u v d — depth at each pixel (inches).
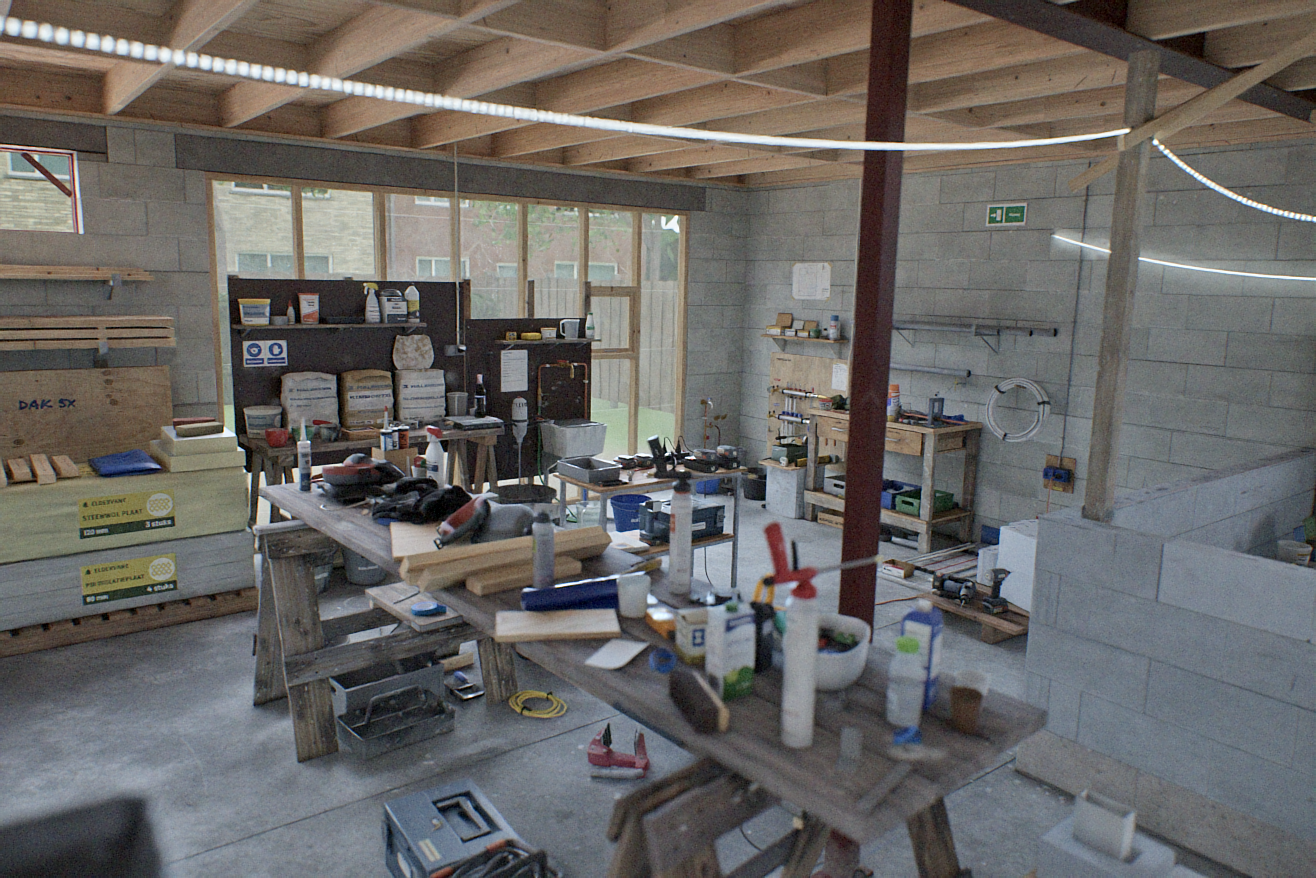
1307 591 107.72
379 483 159.11
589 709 156.63
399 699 151.76
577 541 119.36
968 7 109.85
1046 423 242.94
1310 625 107.75
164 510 186.19
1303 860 110.29
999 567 203.88
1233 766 115.59
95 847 26.50
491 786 132.40
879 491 105.45
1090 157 228.25
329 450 218.31
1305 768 109.35
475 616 103.60
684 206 306.86
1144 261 220.11
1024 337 245.89
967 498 260.34
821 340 292.26
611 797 130.30
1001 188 247.65
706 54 146.92
